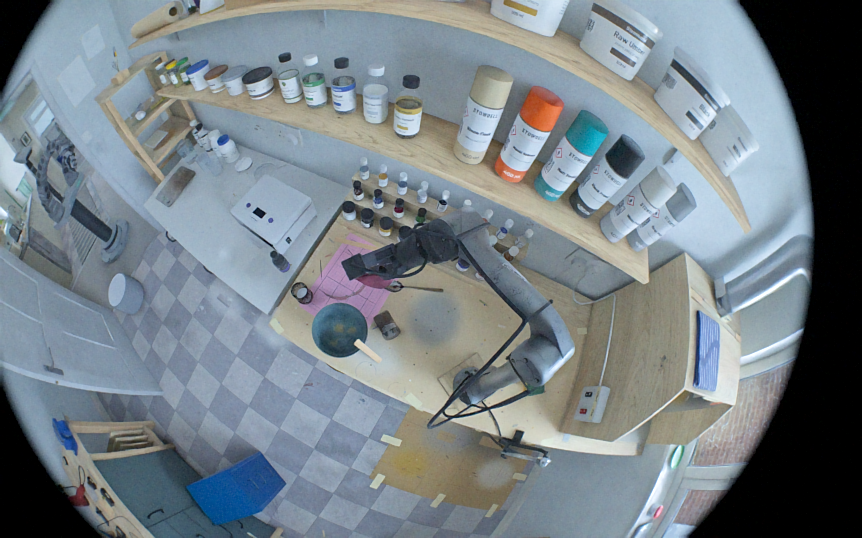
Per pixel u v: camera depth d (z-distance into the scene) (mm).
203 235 853
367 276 720
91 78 569
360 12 403
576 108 380
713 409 232
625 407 386
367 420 1306
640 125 313
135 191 1366
